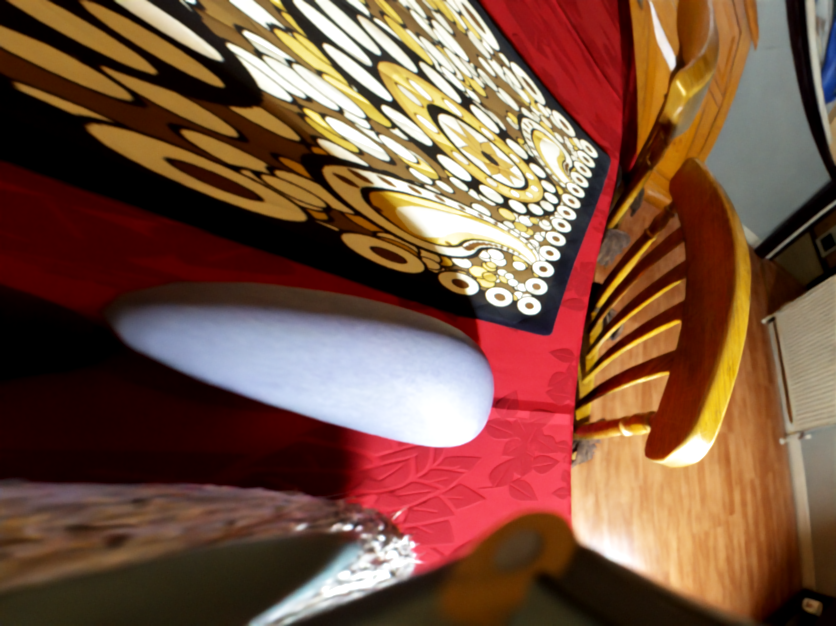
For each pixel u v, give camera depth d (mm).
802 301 1513
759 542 1281
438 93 147
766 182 1494
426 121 138
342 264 103
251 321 67
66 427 80
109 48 99
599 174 221
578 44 249
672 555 919
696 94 304
